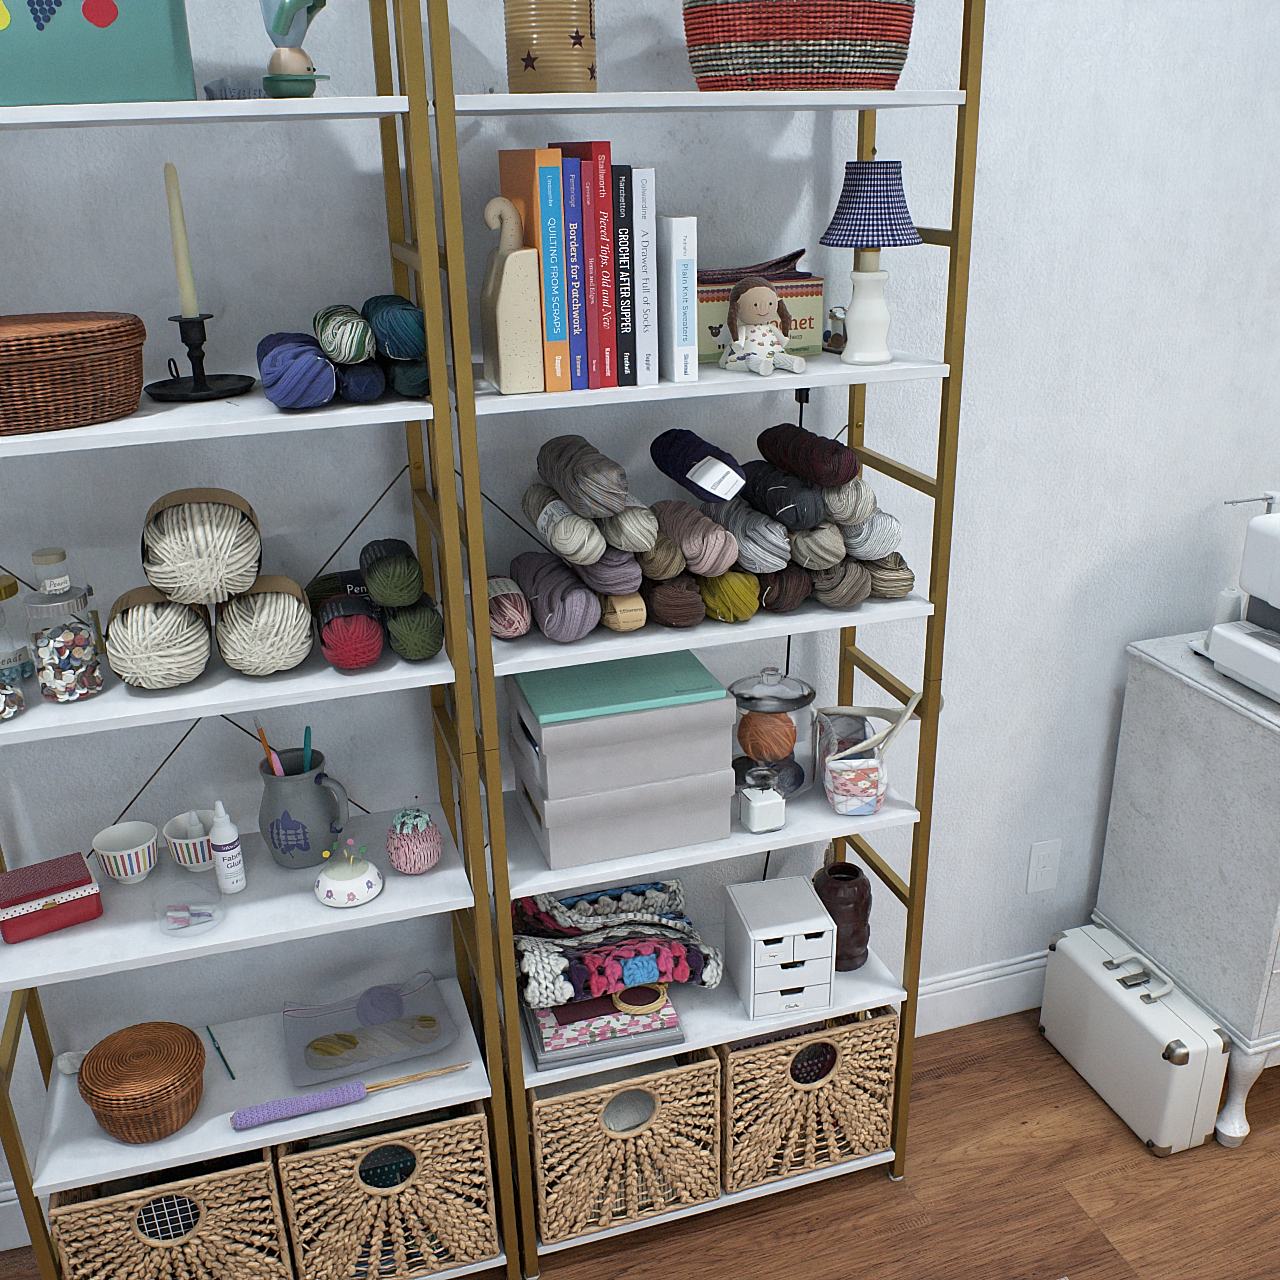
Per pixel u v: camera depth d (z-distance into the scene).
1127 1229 2.111
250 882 1.804
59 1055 1.967
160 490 1.776
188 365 1.729
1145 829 2.393
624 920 2.102
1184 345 2.213
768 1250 2.095
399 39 1.603
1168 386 2.233
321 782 1.798
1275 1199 2.159
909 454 2.122
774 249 1.926
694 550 1.729
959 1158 2.275
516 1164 1.965
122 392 1.465
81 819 1.907
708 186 1.861
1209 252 2.162
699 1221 2.156
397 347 1.494
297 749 1.858
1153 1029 2.225
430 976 2.196
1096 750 2.482
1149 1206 2.156
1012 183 2.006
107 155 1.609
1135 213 2.092
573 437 1.803
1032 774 2.453
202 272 1.693
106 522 1.768
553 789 1.769
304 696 1.582
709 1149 2.106
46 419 1.413
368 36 1.653
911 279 2.011
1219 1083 2.226
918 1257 2.072
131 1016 2.048
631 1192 2.047
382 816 1.975
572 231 1.505
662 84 1.789
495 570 1.971
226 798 1.967
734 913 2.051
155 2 1.285
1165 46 2.003
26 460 1.708
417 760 2.044
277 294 1.732
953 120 1.939
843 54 1.536
